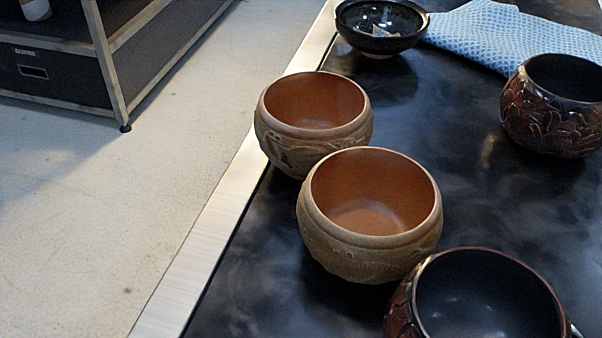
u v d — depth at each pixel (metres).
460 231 0.336
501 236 0.333
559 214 0.348
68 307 1.214
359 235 0.262
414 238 0.265
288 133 0.329
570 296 0.299
